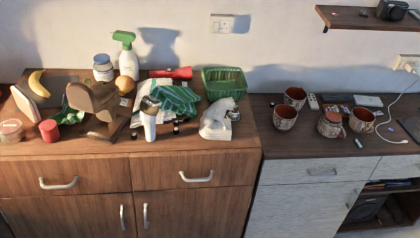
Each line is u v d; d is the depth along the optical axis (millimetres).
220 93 1367
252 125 1245
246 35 1401
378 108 1614
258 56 1478
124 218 1282
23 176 1056
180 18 1309
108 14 1258
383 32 1496
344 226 1864
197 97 1280
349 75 1630
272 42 1442
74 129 1129
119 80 1260
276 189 1448
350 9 1355
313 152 1338
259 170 1379
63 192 1133
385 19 1318
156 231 1375
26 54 1312
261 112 1488
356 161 1401
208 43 1398
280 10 1351
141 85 1306
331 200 1571
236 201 1323
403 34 1520
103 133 1099
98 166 1076
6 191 1089
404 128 1513
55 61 1350
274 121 1394
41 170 1050
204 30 1357
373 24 1268
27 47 1294
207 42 1394
